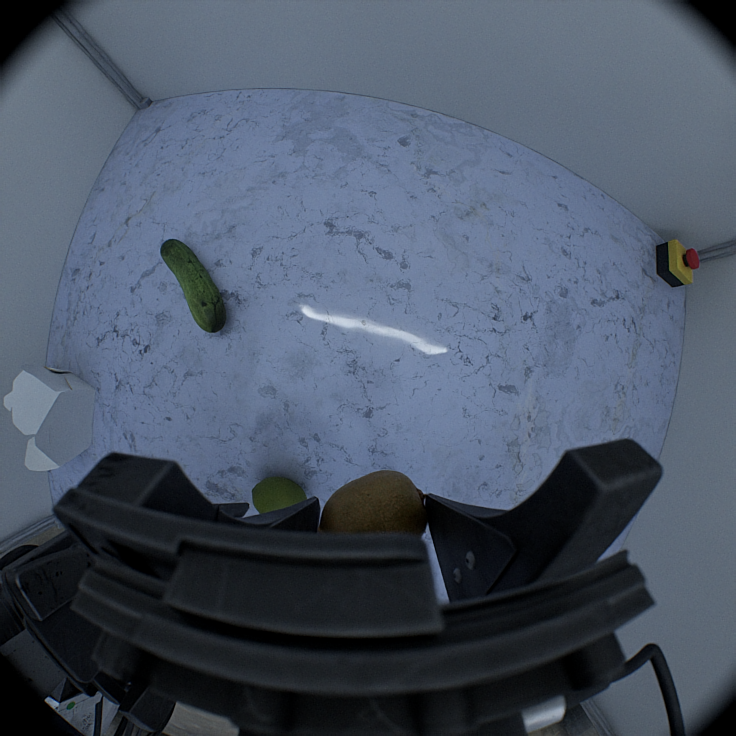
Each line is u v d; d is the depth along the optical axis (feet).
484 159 1.091
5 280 0.612
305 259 1.091
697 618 0.474
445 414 1.147
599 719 0.509
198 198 1.049
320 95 1.036
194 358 1.093
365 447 1.141
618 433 1.196
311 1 0.471
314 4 0.487
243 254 1.078
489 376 1.146
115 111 0.813
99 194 1.001
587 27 0.310
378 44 0.697
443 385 1.140
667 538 0.938
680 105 0.356
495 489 1.176
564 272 1.135
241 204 1.063
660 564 0.899
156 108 0.978
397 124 1.065
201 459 1.118
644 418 1.202
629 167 0.846
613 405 1.184
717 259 0.878
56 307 1.028
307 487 1.142
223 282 1.081
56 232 0.866
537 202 1.112
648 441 1.214
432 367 1.134
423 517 0.412
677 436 1.124
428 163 1.084
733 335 0.789
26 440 0.898
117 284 1.051
